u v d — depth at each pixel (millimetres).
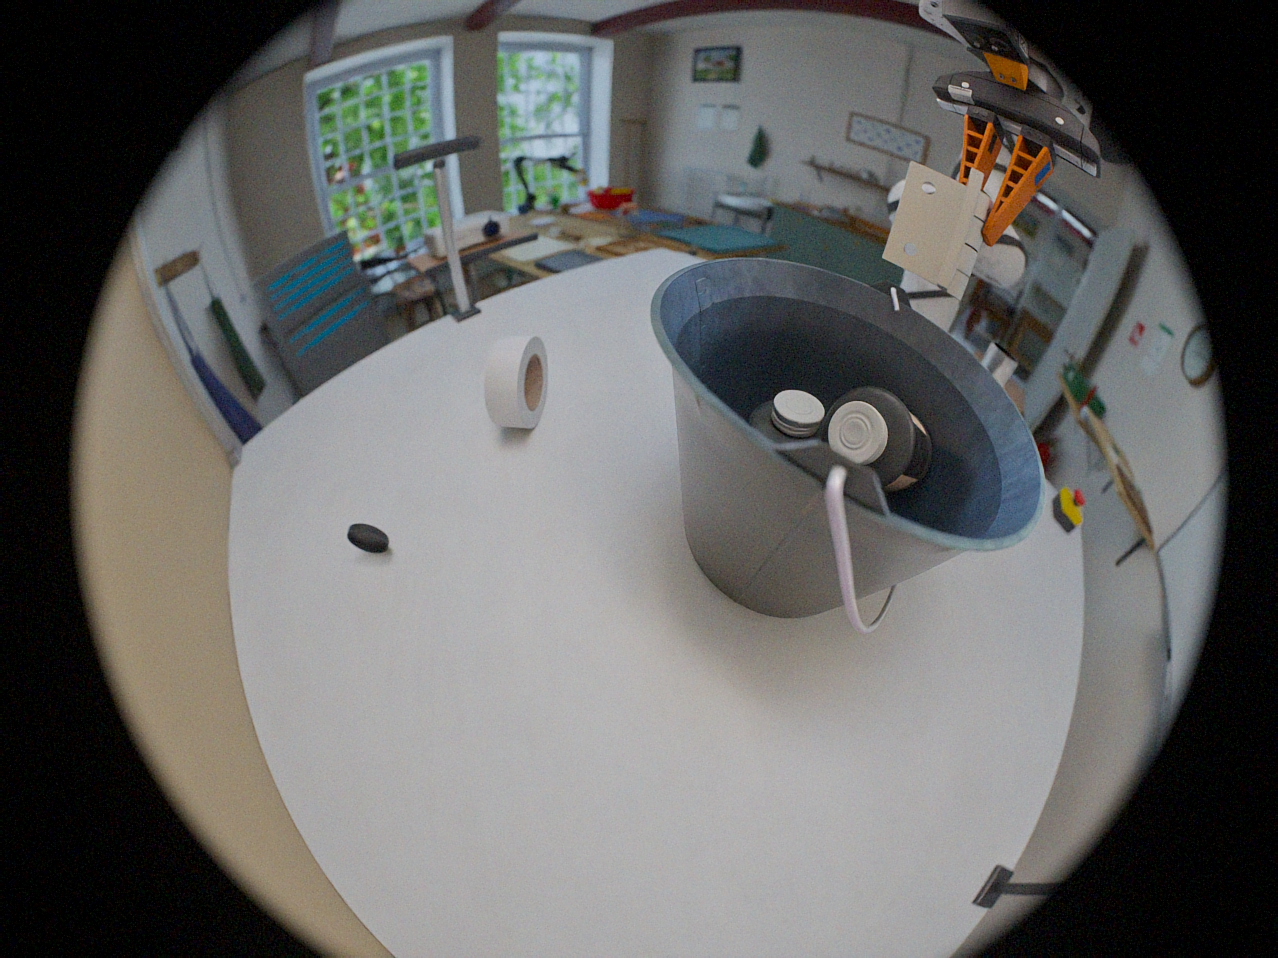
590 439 461
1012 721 212
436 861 147
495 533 369
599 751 244
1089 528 662
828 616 327
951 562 364
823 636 314
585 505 399
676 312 249
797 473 131
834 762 232
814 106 1717
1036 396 1471
